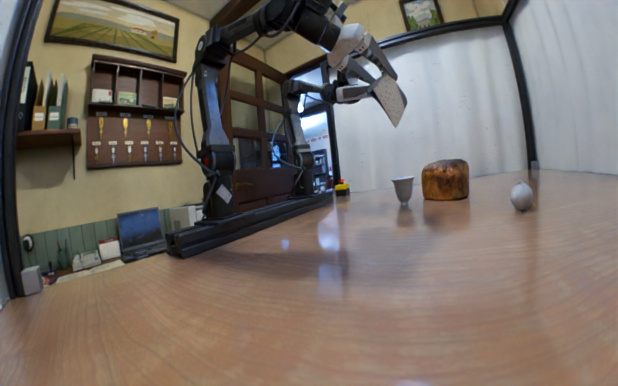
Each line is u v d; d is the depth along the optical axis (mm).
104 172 986
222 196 504
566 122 375
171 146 1458
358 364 108
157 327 152
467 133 917
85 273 600
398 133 1158
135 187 1192
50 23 476
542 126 565
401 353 106
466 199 468
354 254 296
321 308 179
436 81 1002
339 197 1148
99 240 882
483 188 552
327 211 736
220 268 311
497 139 824
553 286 79
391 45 1086
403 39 1021
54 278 495
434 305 140
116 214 1049
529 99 658
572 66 268
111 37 955
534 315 73
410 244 283
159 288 237
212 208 509
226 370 112
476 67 850
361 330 139
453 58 917
